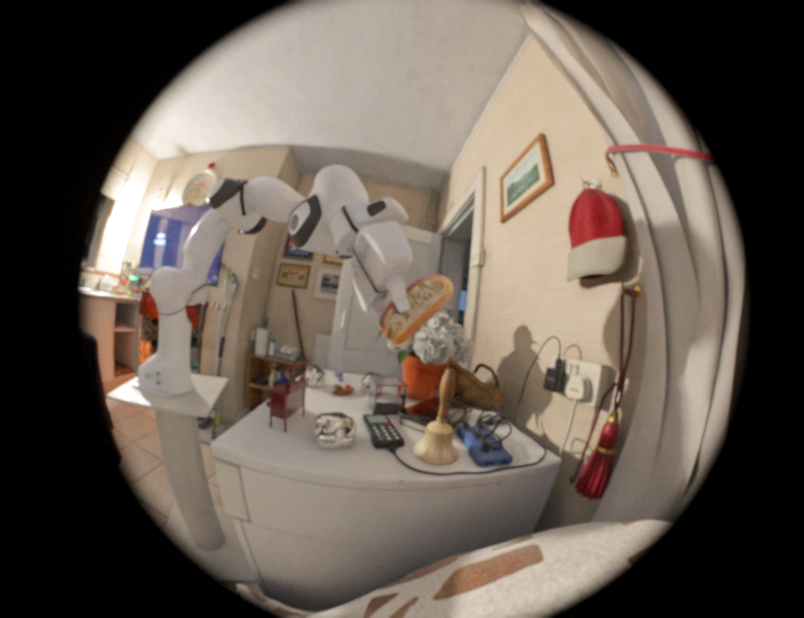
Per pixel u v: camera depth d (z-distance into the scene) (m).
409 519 0.259
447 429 0.337
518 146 0.746
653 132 0.166
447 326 0.633
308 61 0.759
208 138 1.231
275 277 1.928
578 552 0.088
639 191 0.190
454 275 1.984
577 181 0.452
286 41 0.578
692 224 0.119
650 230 0.184
